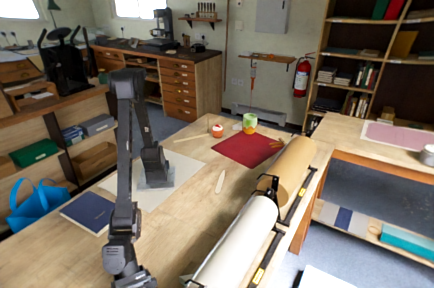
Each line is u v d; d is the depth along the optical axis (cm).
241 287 79.0
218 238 94.2
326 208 200.6
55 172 235.8
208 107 369.5
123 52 368.4
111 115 268.0
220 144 149.3
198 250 90.0
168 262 86.2
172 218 102.3
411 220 217.6
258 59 315.6
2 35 369.0
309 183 118.5
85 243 92.7
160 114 397.8
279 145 146.4
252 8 314.6
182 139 154.6
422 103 268.0
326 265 182.9
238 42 342.7
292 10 292.9
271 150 143.6
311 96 294.8
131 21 419.6
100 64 414.5
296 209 105.4
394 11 226.2
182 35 379.2
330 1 248.1
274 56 321.1
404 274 178.4
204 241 93.1
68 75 227.2
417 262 186.3
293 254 190.5
